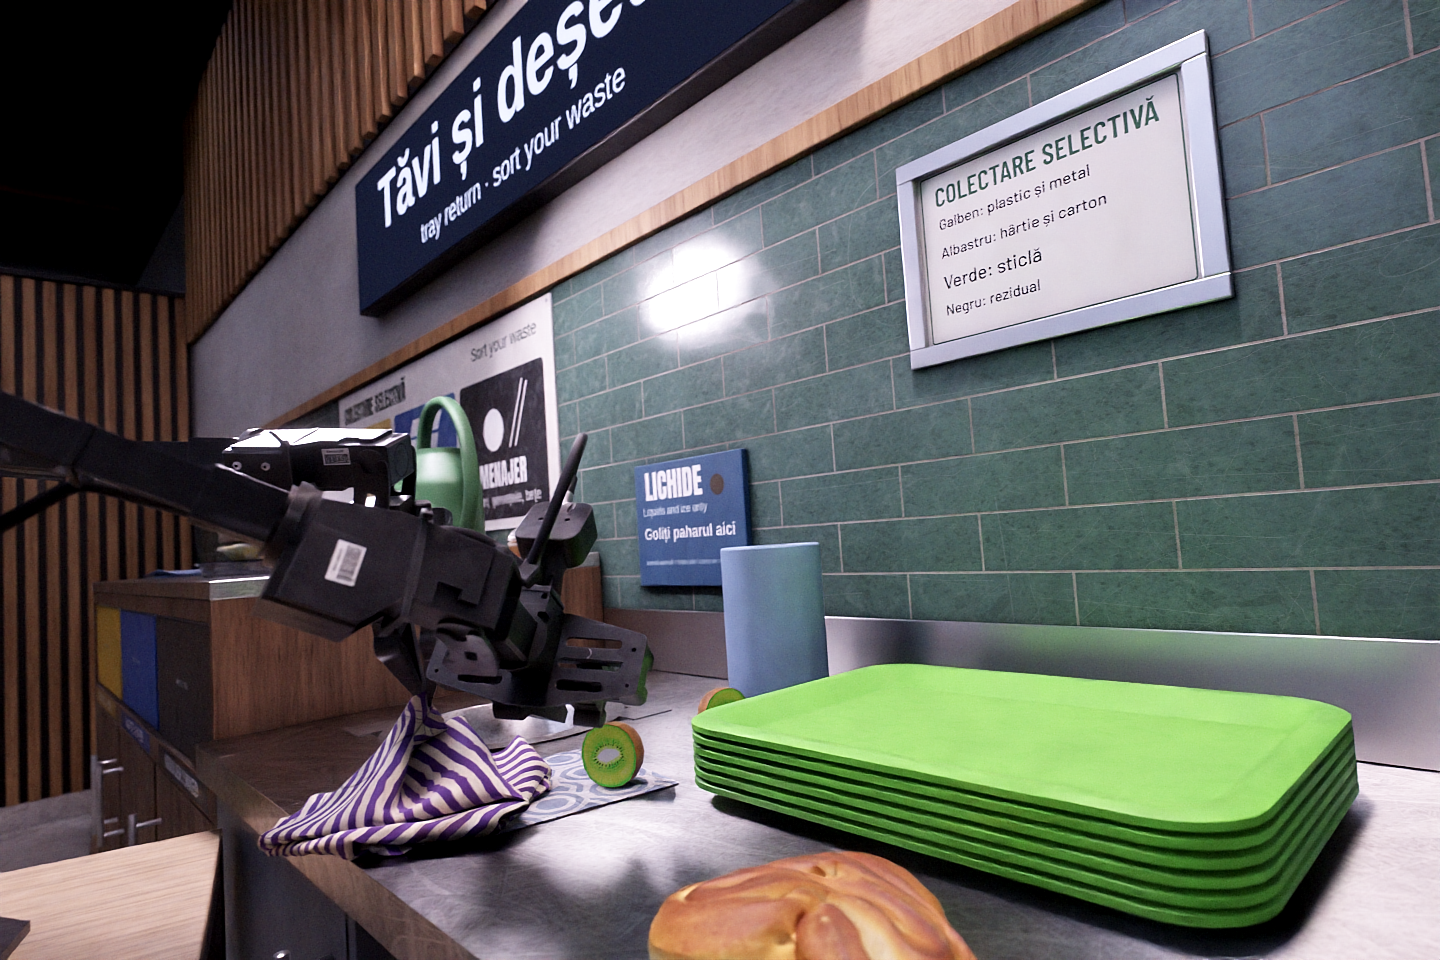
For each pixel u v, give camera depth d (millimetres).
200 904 716
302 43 2635
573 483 587
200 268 3894
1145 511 759
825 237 1045
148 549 3979
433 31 1885
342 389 2409
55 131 5830
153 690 1403
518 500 1639
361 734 968
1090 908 432
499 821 604
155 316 4099
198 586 1066
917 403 944
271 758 885
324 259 2591
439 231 1817
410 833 574
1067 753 552
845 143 1020
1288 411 676
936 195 922
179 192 4469
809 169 1064
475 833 585
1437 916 401
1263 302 688
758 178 1129
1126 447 772
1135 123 763
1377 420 633
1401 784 584
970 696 749
